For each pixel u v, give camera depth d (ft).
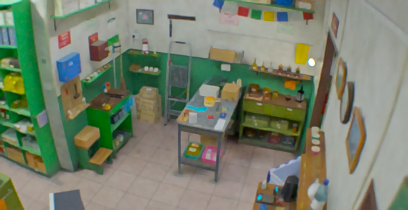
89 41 12.713
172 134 16.306
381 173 3.182
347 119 5.467
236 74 15.308
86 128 13.286
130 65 16.897
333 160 6.250
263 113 14.558
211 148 14.119
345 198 4.540
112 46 14.333
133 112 17.246
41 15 9.906
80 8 10.860
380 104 3.722
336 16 8.769
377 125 3.712
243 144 15.728
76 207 9.747
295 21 13.244
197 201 12.172
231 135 16.410
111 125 14.171
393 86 3.285
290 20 13.297
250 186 13.016
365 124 4.318
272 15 13.384
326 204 5.777
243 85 15.458
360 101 4.857
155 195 12.360
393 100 3.134
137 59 16.620
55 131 12.376
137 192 12.445
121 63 15.379
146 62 16.536
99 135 13.497
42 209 10.997
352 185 4.328
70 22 11.245
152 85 17.078
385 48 3.756
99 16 13.086
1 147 13.639
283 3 12.295
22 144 12.479
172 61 16.012
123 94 14.364
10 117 12.383
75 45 11.887
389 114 3.207
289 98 14.080
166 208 11.756
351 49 6.164
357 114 4.588
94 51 12.823
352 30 6.226
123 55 15.933
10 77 10.643
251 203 12.119
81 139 12.537
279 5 12.420
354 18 6.091
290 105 13.993
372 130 3.902
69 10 10.255
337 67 7.762
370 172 3.599
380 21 4.077
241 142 15.735
